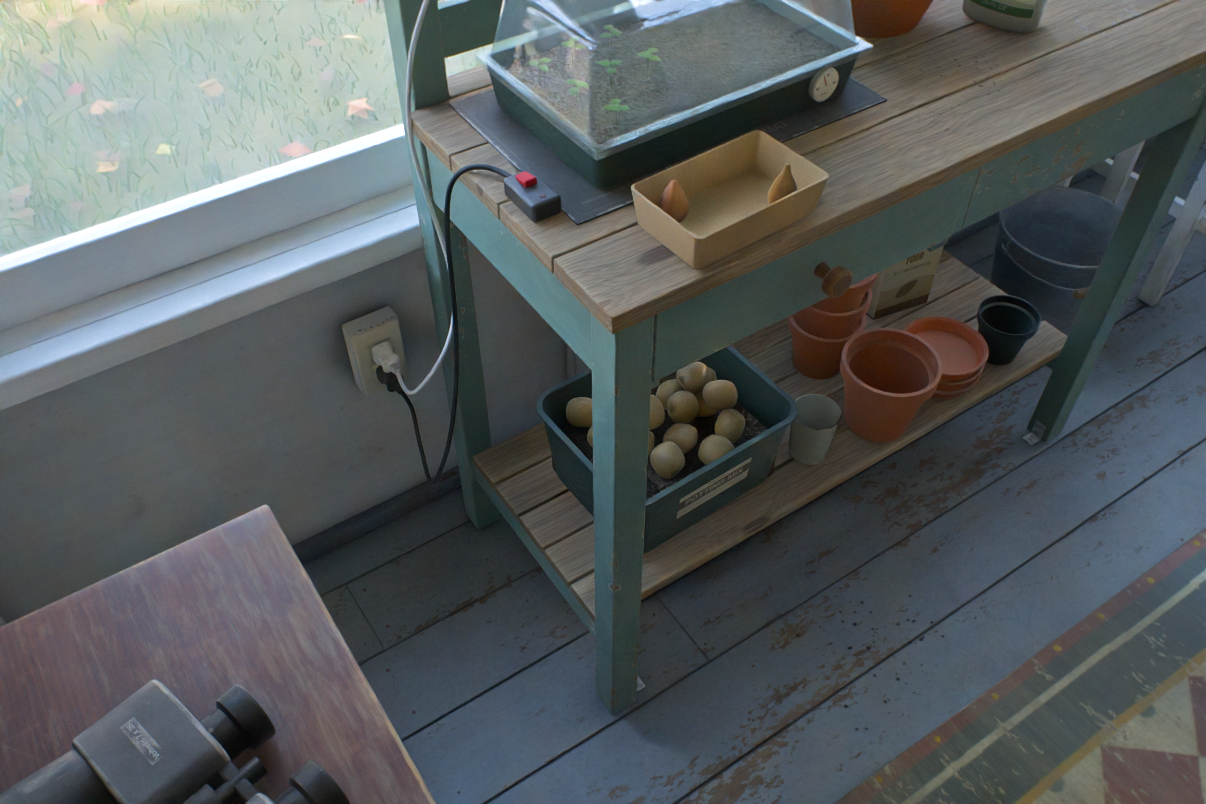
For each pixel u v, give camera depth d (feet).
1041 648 5.241
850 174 3.538
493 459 5.233
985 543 5.686
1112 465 6.070
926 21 4.297
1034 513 5.828
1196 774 4.786
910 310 6.016
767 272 3.418
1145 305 7.062
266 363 4.639
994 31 4.239
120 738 1.717
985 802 4.694
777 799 4.708
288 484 5.193
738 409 5.092
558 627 5.319
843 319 5.221
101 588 2.083
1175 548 5.665
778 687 5.090
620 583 4.178
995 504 5.871
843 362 5.108
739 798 4.710
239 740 1.771
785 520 5.789
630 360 3.275
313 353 4.759
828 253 3.557
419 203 4.235
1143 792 4.727
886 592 5.468
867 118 3.782
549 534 4.914
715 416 5.060
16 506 4.351
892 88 3.928
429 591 5.468
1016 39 4.193
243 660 1.972
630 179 3.481
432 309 5.015
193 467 4.772
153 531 4.874
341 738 1.865
